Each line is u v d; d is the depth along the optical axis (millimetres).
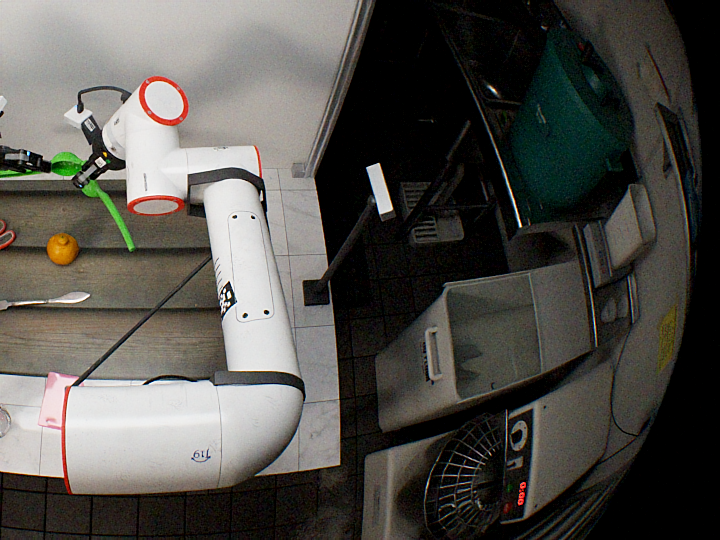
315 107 1131
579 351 978
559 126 900
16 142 1293
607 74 782
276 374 481
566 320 1052
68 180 1360
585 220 989
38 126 1239
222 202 688
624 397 643
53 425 1036
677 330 329
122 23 971
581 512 432
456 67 1334
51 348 1133
